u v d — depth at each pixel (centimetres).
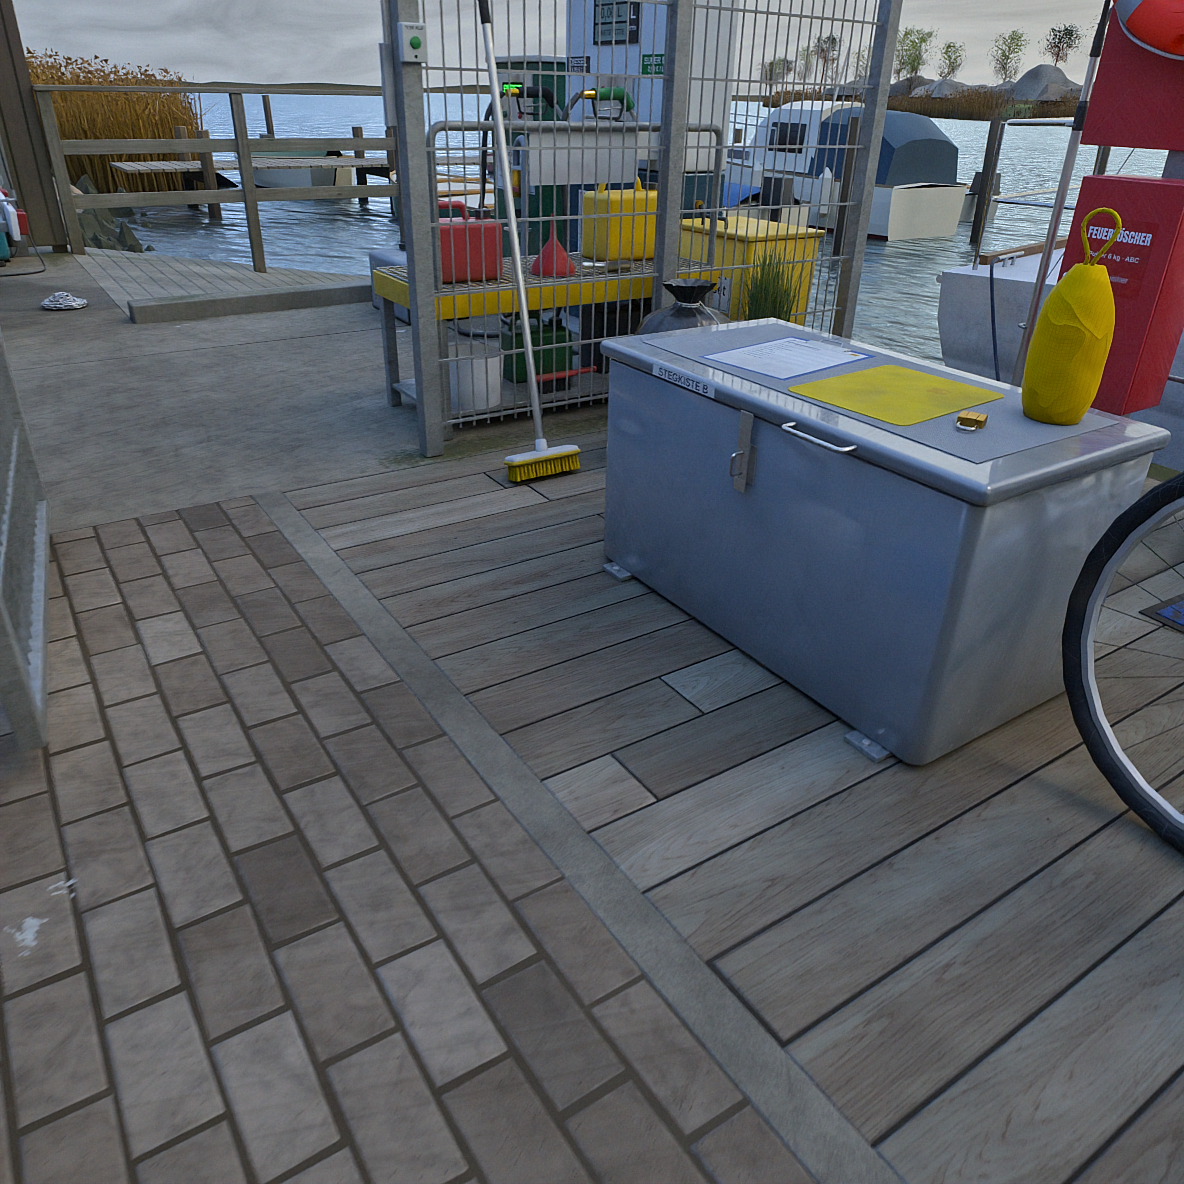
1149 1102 107.7
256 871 136.3
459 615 204.4
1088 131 267.5
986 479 134.6
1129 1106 107.0
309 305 487.5
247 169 663.9
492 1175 98.8
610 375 207.4
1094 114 265.0
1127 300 251.7
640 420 201.8
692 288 265.7
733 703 177.7
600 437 312.5
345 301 497.3
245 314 468.7
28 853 138.4
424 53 237.8
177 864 137.2
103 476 271.8
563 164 290.9
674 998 118.9
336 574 220.3
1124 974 123.5
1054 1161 101.2
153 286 555.8
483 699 176.4
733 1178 99.0
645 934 128.0
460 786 154.5
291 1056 110.4
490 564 226.7
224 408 331.4
